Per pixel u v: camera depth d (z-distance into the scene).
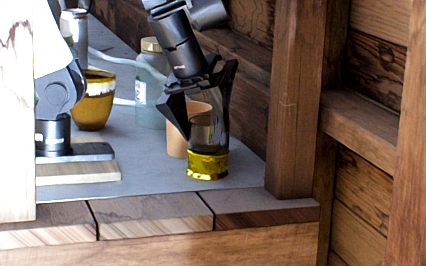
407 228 0.858
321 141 1.401
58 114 1.326
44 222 1.148
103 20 2.724
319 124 1.276
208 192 1.288
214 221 1.215
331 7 1.341
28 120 1.114
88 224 1.151
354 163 1.368
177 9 1.261
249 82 1.486
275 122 1.262
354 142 1.171
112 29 2.594
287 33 1.204
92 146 1.398
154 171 1.365
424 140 0.821
